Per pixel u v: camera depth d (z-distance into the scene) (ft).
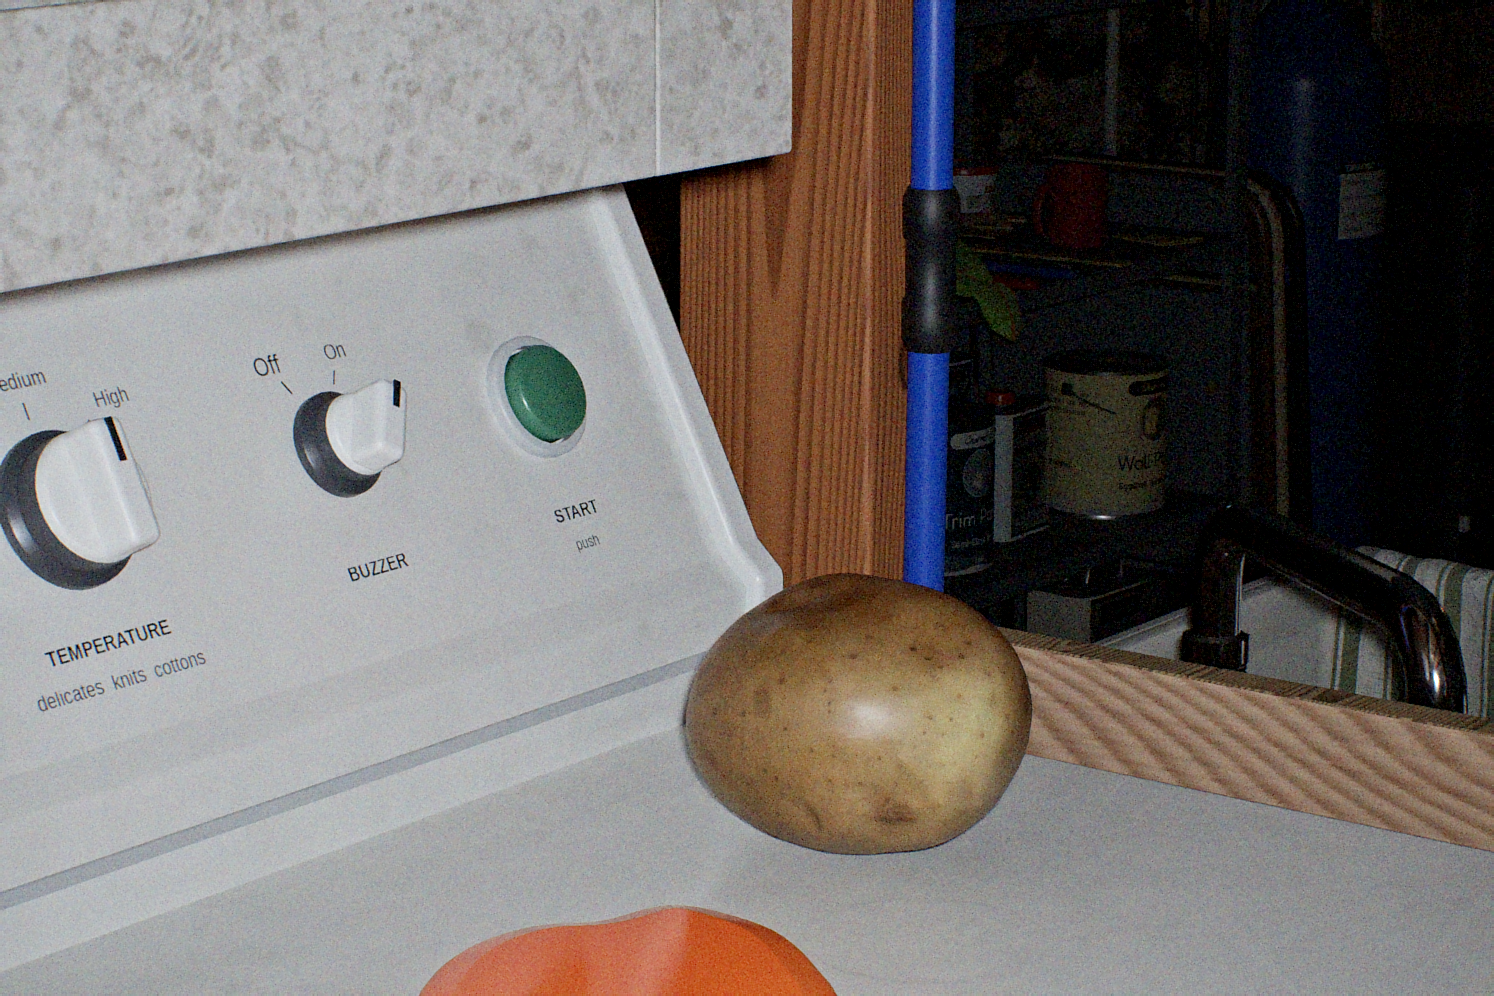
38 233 2.558
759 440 4.580
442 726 3.355
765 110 3.205
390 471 3.410
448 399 3.497
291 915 3.094
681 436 3.717
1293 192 17.424
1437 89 20.383
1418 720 4.242
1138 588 16.198
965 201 16.242
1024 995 2.917
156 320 3.258
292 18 2.728
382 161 2.827
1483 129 18.850
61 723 3.039
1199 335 16.267
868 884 3.176
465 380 3.522
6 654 3.021
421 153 2.861
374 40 2.801
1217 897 3.146
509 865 3.222
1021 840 3.294
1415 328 18.469
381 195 2.831
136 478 3.058
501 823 3.336
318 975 2.955
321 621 3.287
